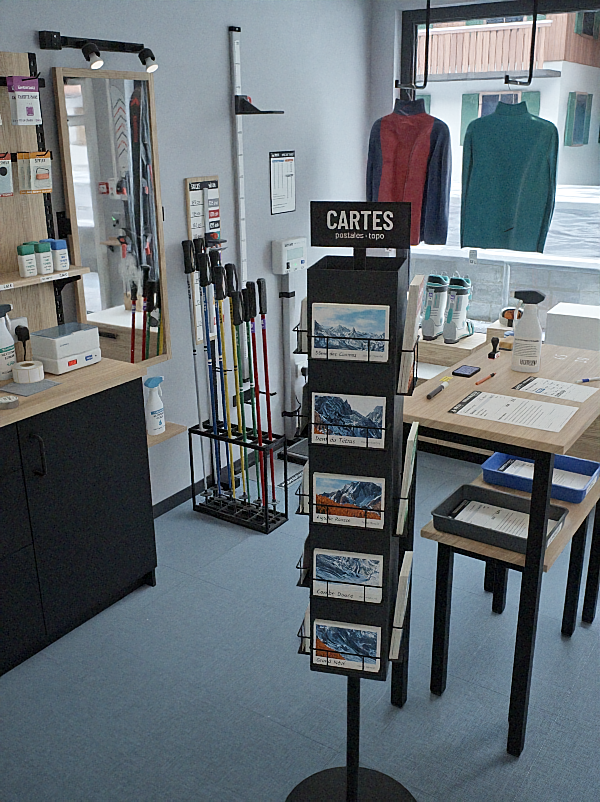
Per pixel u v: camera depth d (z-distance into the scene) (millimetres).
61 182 2946
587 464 2668
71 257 2978
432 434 2148
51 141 2877
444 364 4432
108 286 3144
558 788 2173
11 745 2351
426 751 2312
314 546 1723
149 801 2150
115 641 2828
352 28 4381
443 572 2389
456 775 2224
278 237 4149
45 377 2739
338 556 1699
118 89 3009
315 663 1796
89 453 2724
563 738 2351
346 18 4315
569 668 2655
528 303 2400
